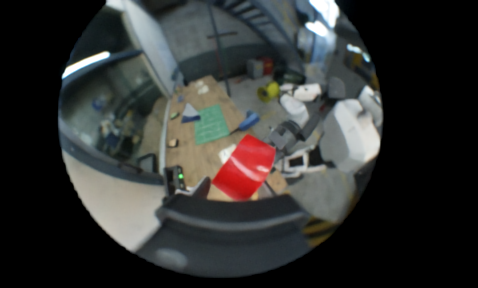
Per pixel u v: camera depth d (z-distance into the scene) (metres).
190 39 1.596
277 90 1.588
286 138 0.187
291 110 0.213
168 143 0.511
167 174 0.332
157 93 2.291
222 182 0.087
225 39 1.851
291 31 1.749
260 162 0.084
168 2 0.565
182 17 1.075
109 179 0.082
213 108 0.656
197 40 1.675
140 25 0.342
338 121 0.125
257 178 0.074
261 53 2.427
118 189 0.093
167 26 1.114
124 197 0.094
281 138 0.144
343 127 0.100
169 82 1.035
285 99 0.331
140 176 0.217
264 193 0.061
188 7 0.904
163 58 0.951
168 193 0.258
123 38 0.542
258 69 2.254
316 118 0.152
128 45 0.919
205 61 2.190
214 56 2.159
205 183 0.086
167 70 1.037
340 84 0.123
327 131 0.190
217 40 1.157
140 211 0.108
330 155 0.153
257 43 2.114
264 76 2.535
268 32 1.824
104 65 0.128
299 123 0.189
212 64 2.325
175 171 0.346
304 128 0.168
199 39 1.671
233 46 2.065
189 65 2.116
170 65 1.234
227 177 0.085
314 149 0.339
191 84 1.062
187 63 2.053
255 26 1.621
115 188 0.085
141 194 0.168
